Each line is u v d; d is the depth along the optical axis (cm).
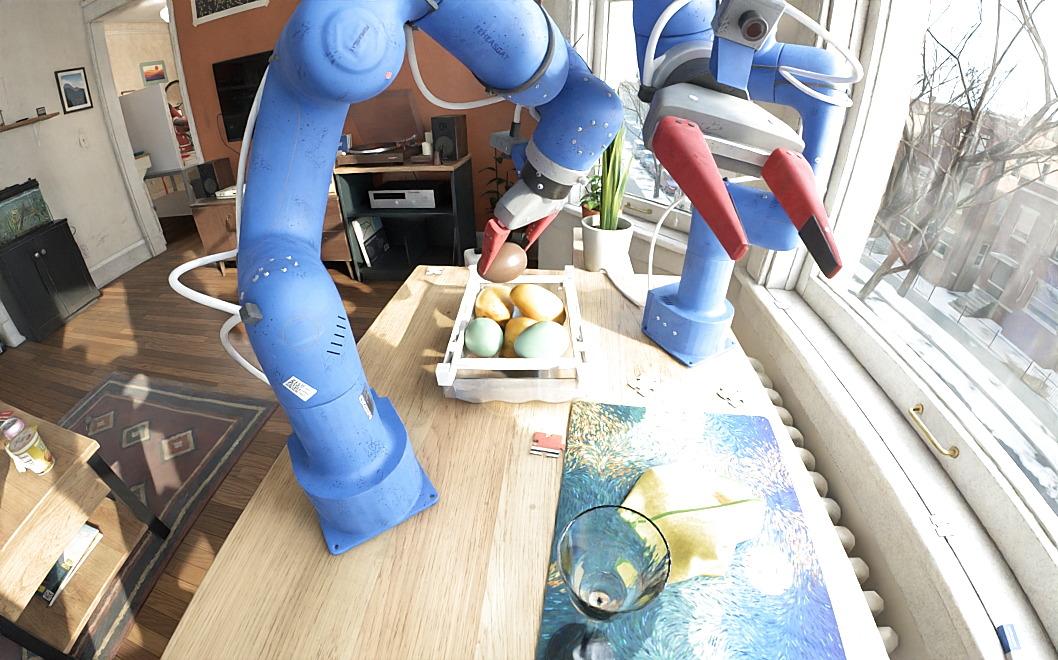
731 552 35.1
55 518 54.6
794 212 19.9
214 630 24.9
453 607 30.9
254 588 29.3
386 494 34.7
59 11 141.2
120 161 231.6
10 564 39.4
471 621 30.0
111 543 74.2
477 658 27.3
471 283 70.9
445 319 72.0
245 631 25.7
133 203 252.5
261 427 133.8
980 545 38.4
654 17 25.5
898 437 58.2
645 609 31.1
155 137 267.4
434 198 219.9
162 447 117.5
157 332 182.8
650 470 42.0
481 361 51.9
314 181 32.6
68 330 176.7
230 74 199.7
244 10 183.6
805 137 42.5
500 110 223.5
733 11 19.8
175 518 95.1
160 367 157.5
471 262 177.1
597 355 64.1
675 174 19.9
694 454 46.7
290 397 27.4
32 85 140.6
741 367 62.1
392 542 35.8
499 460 45.8
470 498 41.1
